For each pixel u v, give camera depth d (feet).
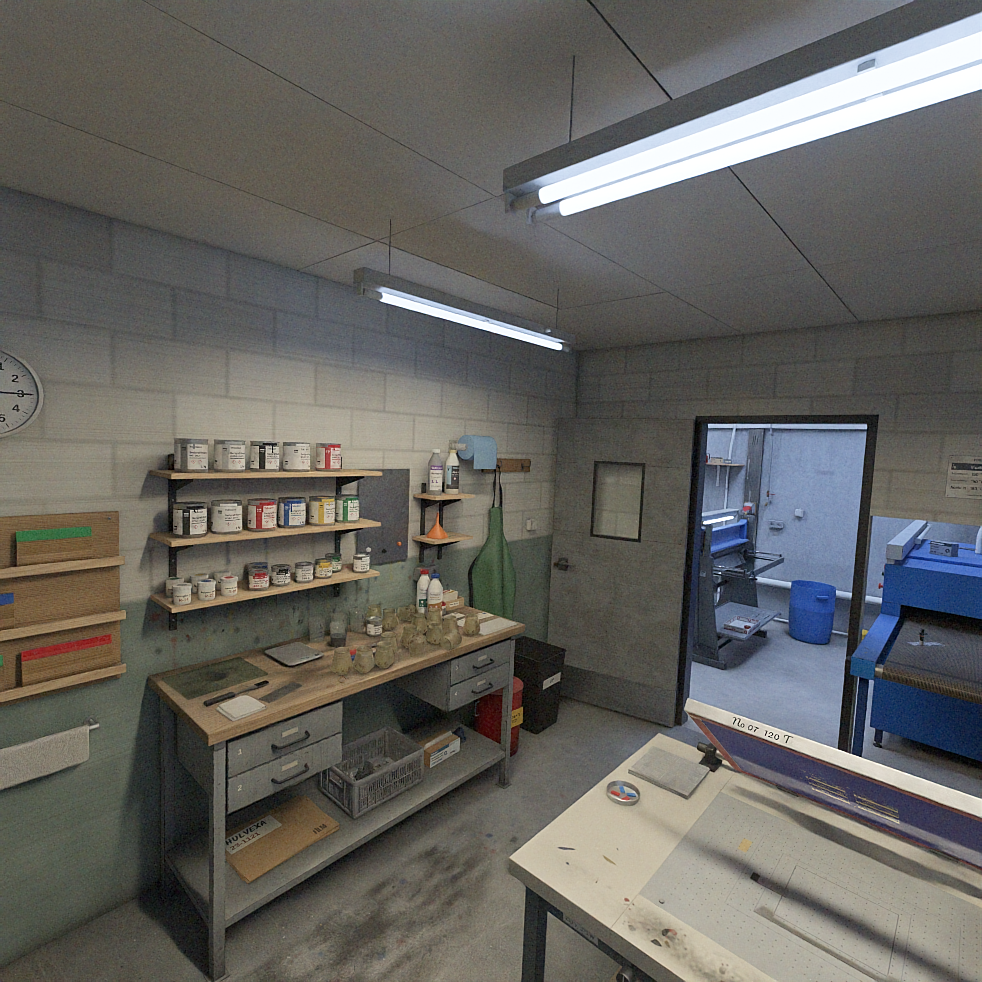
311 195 5.504
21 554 5.784
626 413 12.767
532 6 3.032
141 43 3.448
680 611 11.716
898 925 3.710
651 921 3.659
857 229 5.790
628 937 3.536
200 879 6.585
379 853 7.983
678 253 6.688
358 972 6.184
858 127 4.018
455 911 7.044
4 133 4.571
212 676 6.897
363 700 9.505
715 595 21.562
